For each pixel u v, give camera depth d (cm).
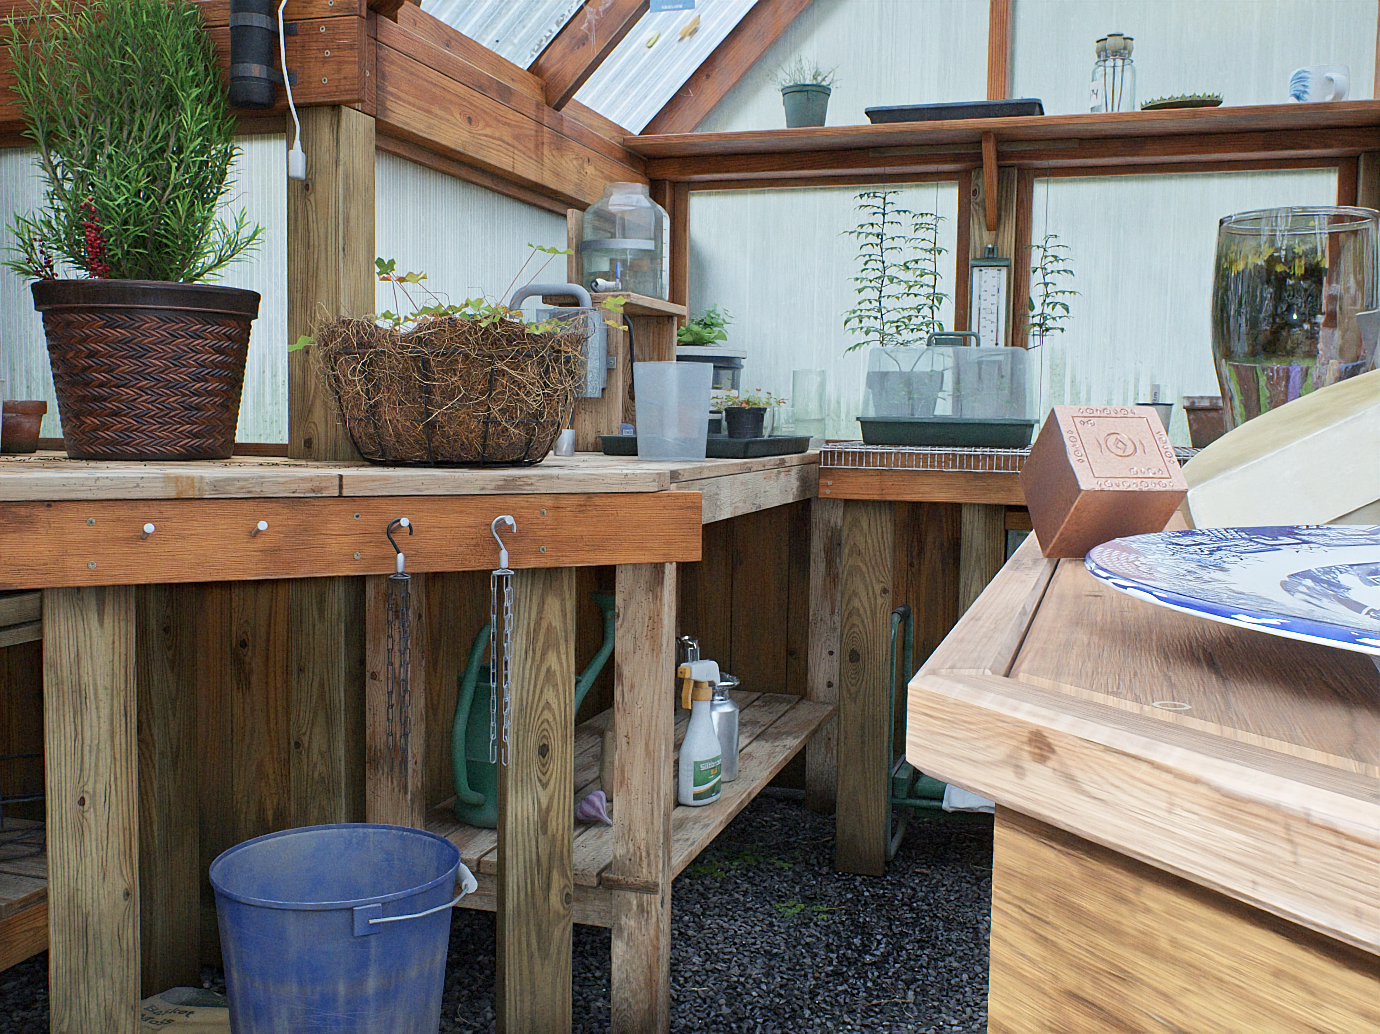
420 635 188.9
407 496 152.1
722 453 216.1
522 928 166.8
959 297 285.7
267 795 203.0
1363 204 256.8
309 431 186.5
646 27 271.5
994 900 25.5
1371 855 16.7
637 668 176.0
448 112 210.0
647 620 175.1
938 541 294.3
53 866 141.8
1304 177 265.8
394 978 147.6
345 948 144.2
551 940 168.7
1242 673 25.5
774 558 305.8
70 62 178.6
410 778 187.7
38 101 193.7
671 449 197.9
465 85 215.3
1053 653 27.4
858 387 295.4
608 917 181.2
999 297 277.1
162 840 188.1
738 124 299.8
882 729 247.9
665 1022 180.8
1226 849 18.7
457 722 190.2
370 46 187.9
